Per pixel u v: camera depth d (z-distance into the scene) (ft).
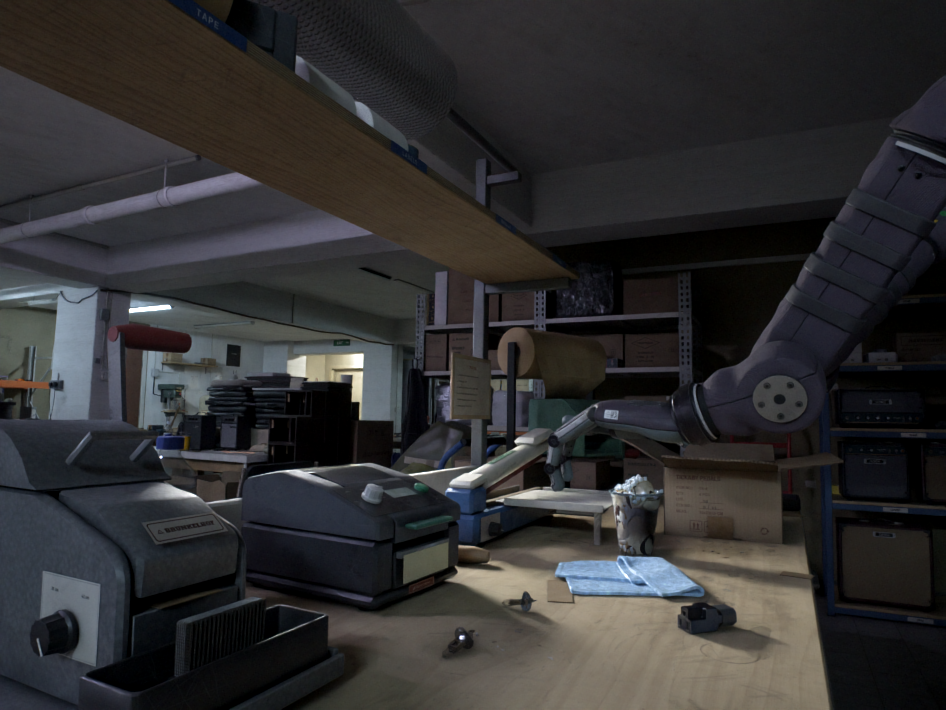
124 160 12.789
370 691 1.780
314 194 3.512
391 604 2.611
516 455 4.471
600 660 2.039
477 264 5.103
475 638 2.228
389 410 33.922
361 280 24.261
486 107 10.411
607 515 5.087
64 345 19.990
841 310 1.944
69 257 18.586
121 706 1.264
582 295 13.960
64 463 1.770
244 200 15.189
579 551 3.710
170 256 18.288
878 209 1.823
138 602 1.583
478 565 3.326
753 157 11.341
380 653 2.069
